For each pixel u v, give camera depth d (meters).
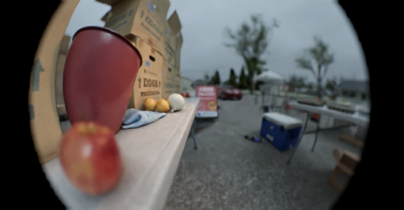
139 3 0.264
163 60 0.684
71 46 0.060
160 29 0.525
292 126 0.909
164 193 0.085
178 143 0.183
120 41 0.132
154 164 0.114
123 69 0.159
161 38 0.564
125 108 0.204
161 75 0.655
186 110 0.491
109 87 0.136
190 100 0.962
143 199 0.055
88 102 0.102
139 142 0.166
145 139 0.181
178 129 0.249
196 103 0.750
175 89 1.103
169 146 0.165
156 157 0.130
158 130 0.235
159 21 0.487
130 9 0.272
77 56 0.071
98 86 0.114
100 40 0.096
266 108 2.893
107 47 0.112
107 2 0.216
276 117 1.243
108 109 0.142
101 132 0.059
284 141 0.940
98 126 0.066
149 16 0.374
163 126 0.265
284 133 0.965
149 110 0.419
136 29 0.316
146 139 0.182
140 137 0.187
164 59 0.702
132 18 0.279
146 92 0.466
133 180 0.075
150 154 0.134
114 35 0.117
